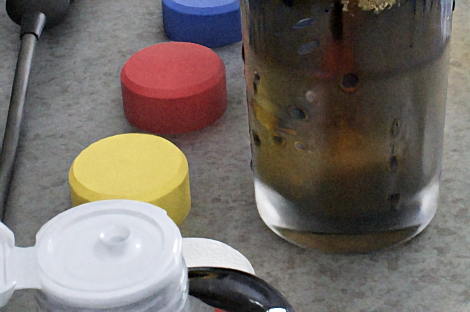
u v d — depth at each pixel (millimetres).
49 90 576
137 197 468
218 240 477
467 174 513
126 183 473
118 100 568
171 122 540
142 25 631
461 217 487
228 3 606
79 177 478
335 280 455
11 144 523
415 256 467
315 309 441
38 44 615
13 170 514
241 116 555
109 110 560
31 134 544
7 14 644
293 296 447
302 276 457
